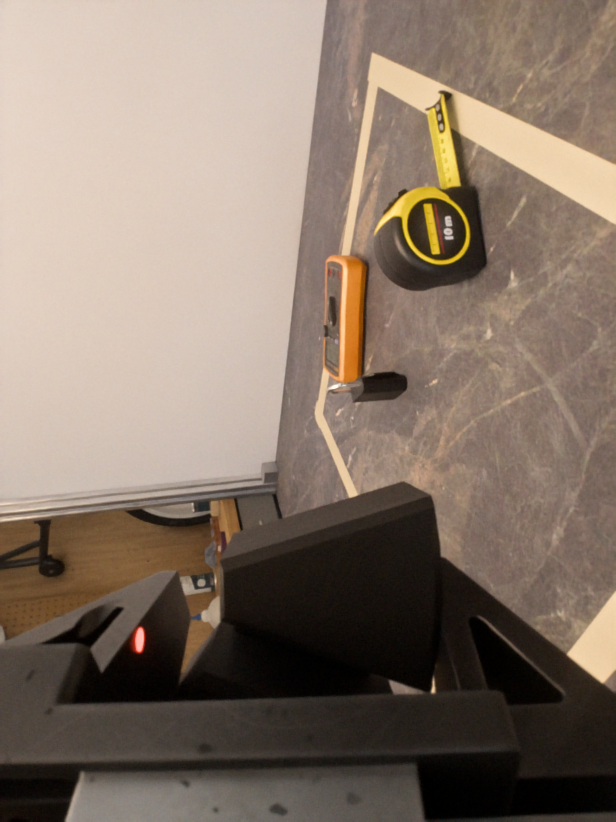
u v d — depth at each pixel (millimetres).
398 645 105
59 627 99
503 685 107
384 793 62
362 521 107
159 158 915
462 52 506
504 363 478
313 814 60
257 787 63
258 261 1070
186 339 1136
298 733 66
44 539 1947
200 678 105
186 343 1142
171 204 965
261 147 944
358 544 106
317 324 992
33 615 1906
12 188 888
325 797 62
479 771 65
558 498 424
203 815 61
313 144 946
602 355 374
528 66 423
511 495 481
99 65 817
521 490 467
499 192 469
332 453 956
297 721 67
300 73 889
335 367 803
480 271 503
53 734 68
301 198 1015
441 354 580
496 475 500
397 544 106
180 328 1117
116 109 857
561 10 386
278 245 1060
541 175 418
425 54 569
